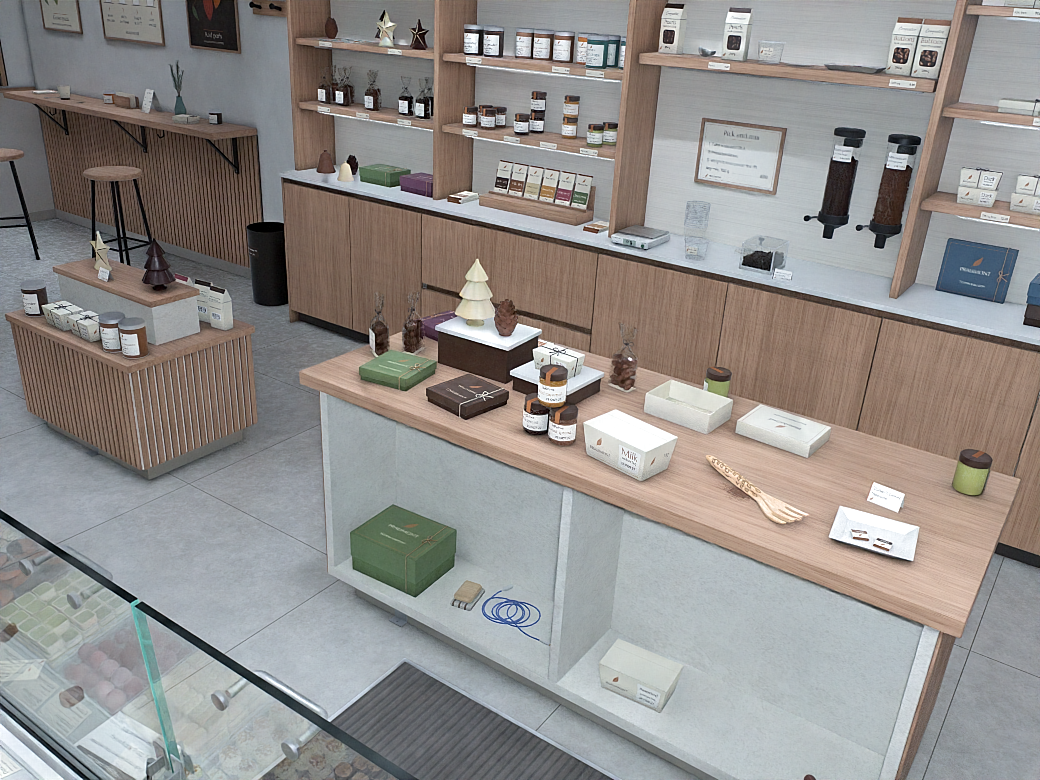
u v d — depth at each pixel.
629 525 2.493
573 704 2.507
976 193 3.141
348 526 2.860
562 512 2.224
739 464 2.202
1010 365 3.067
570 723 2.473
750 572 2.313
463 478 2.816
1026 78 3.106
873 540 1.912
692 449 2.262
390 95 4.747
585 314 4.007
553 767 2.329
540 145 4.011
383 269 4.642
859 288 3.415
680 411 2.373
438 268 4.423
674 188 3.986
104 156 6.428
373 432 2.833
